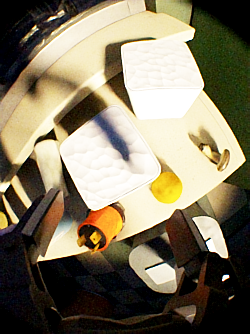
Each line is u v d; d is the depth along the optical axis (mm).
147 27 119
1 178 235
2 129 230
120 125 116
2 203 349
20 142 201
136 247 477
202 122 167
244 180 338
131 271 802
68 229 235
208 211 636
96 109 218
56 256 275
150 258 461
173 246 66
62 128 241
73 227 247
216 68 194
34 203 58
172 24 105
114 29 136
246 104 177
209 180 170
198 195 176
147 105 142
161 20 109
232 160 154
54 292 1181
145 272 470
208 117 163
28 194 286
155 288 457
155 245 453
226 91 221
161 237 445
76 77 159
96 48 147
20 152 203
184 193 183
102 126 122
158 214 197
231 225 576
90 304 763
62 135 242
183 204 184
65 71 165
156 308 747
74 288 1019
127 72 110
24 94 198
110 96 209
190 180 180
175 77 97
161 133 189
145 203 202
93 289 935
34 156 270
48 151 199
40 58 147
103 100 213
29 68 151
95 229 153
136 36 127
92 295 890
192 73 91
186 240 57
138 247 474
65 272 1019
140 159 113
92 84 166
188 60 89
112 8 98
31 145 208
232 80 173
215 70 203
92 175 127
